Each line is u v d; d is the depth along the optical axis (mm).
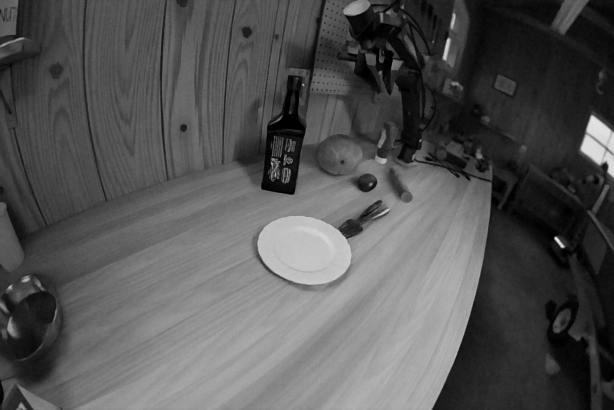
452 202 722
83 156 359
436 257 478
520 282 1702
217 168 640
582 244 1447
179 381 216
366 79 427
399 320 340
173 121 490
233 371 244
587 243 1319
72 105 294
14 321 155
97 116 348
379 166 844
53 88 245
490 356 1087
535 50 1989
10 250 212
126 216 422
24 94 199
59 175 328
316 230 478
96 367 187
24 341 146
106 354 207
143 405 176
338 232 474
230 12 430
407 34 483
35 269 250
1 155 199
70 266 288
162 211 457
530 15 1752
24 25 128
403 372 266
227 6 415
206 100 526
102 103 343
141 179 497
